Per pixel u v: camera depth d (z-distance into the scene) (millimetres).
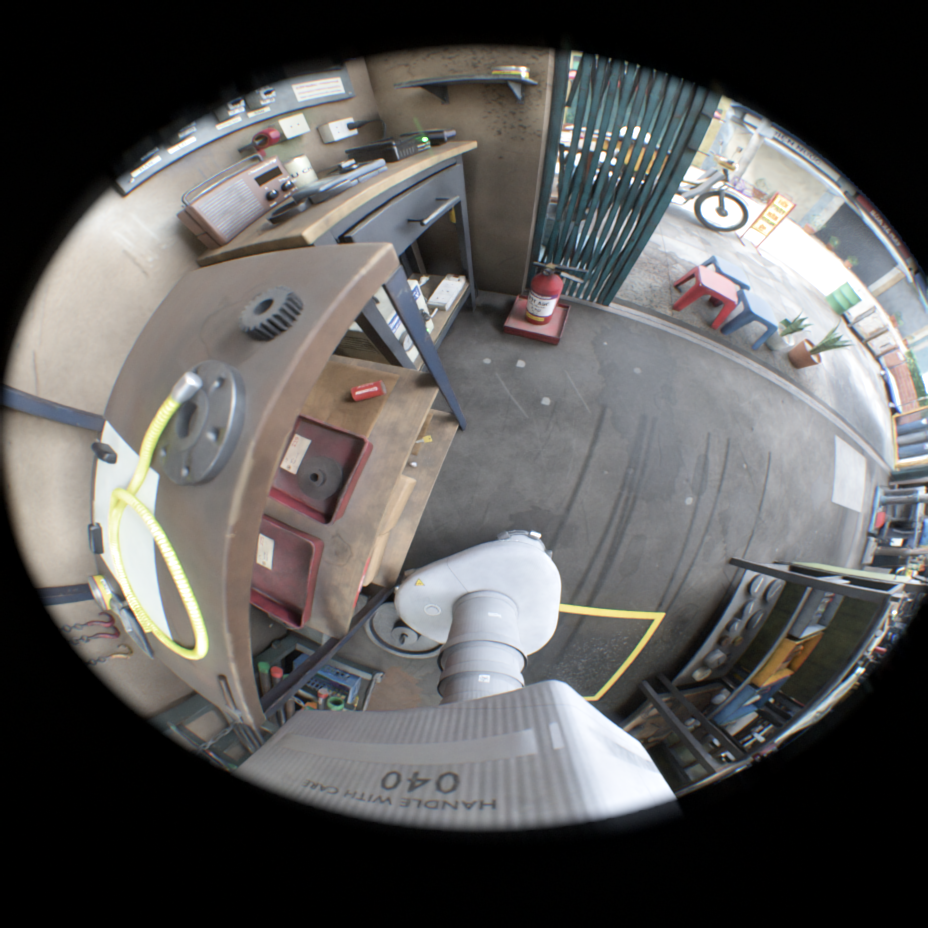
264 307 157
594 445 991
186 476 131
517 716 116
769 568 620
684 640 779
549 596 645
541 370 1057
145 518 120
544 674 785
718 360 1059
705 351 1069
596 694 731
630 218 567
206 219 146
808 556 802
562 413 1019
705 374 1043
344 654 816
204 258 223
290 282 178
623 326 1098
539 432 1006
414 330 316
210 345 169
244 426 150
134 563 123
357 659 811
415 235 420
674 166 277
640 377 1044
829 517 838
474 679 286
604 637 820
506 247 828
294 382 167
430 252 935
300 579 446
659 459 972
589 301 1115
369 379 530
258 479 159
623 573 884
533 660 808
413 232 408
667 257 1224
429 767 54
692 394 1024
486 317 1117
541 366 1061
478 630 440
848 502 833
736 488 930
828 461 916
